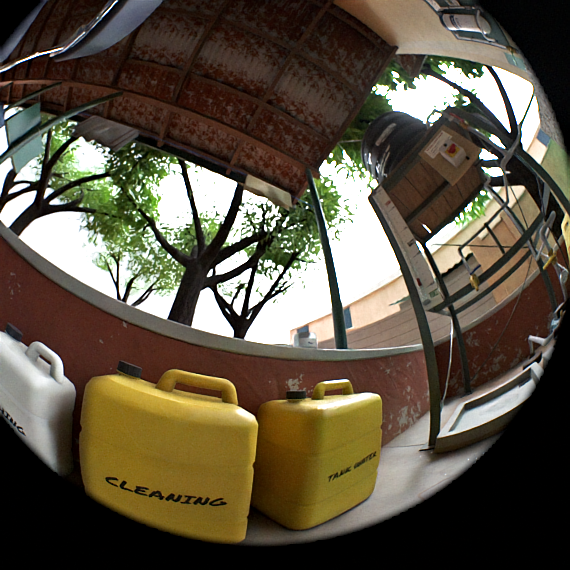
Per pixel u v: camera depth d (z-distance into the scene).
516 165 0.769
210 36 1.244
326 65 1.444
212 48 1.335
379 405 0.292
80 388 0.221
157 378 0.361
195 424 0.169
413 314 2.799
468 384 0.459
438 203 1.144
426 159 0.804
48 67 0.790
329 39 1.235
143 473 0.068
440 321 2.185
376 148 1.372
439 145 0.715
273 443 0.251
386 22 0.757
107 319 0.387
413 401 0.589
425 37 0.570
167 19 1.021
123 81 1.416
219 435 0.167
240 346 0.522
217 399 0.309
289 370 0.538
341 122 1.820
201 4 0.954
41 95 1.021
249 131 1.799
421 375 0.753
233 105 1.743
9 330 0.108
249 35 1.260
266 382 0.481
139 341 0.401
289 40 1.292
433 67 1.539
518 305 0.369
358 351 0.693
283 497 0.105
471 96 1.128
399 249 0.859
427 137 0.808
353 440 0.209
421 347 0.921
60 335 0.273
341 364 0.628
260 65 1.473
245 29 1.183
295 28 1.188
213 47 1.326
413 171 1.007
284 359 0.563
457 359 0.717
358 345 3.674
